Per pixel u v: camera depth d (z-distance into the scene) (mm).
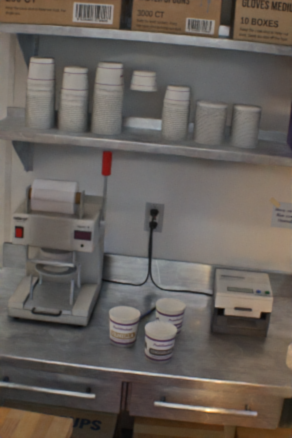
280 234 2603
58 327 2270
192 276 2658
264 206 2575
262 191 2559
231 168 2543
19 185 2636
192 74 2452
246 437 2543
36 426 1683
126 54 2451
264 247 2624
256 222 2597
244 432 2574
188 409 2029
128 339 2165
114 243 2673
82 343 2179
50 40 2458
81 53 2464
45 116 2352
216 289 2303
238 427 2605
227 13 2375
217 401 2067
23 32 2182
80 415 2438
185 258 2666
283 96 2446
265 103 2459
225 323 2303
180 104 2297
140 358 2118
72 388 2098
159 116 2509
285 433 2580
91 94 2506
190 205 2600
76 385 2094
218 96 2468
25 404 2472
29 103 2343
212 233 2626
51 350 2119
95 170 2592
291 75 2420
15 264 2709
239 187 2562
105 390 2090
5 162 2610
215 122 2295
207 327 2356
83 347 2155
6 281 2586
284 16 2104
